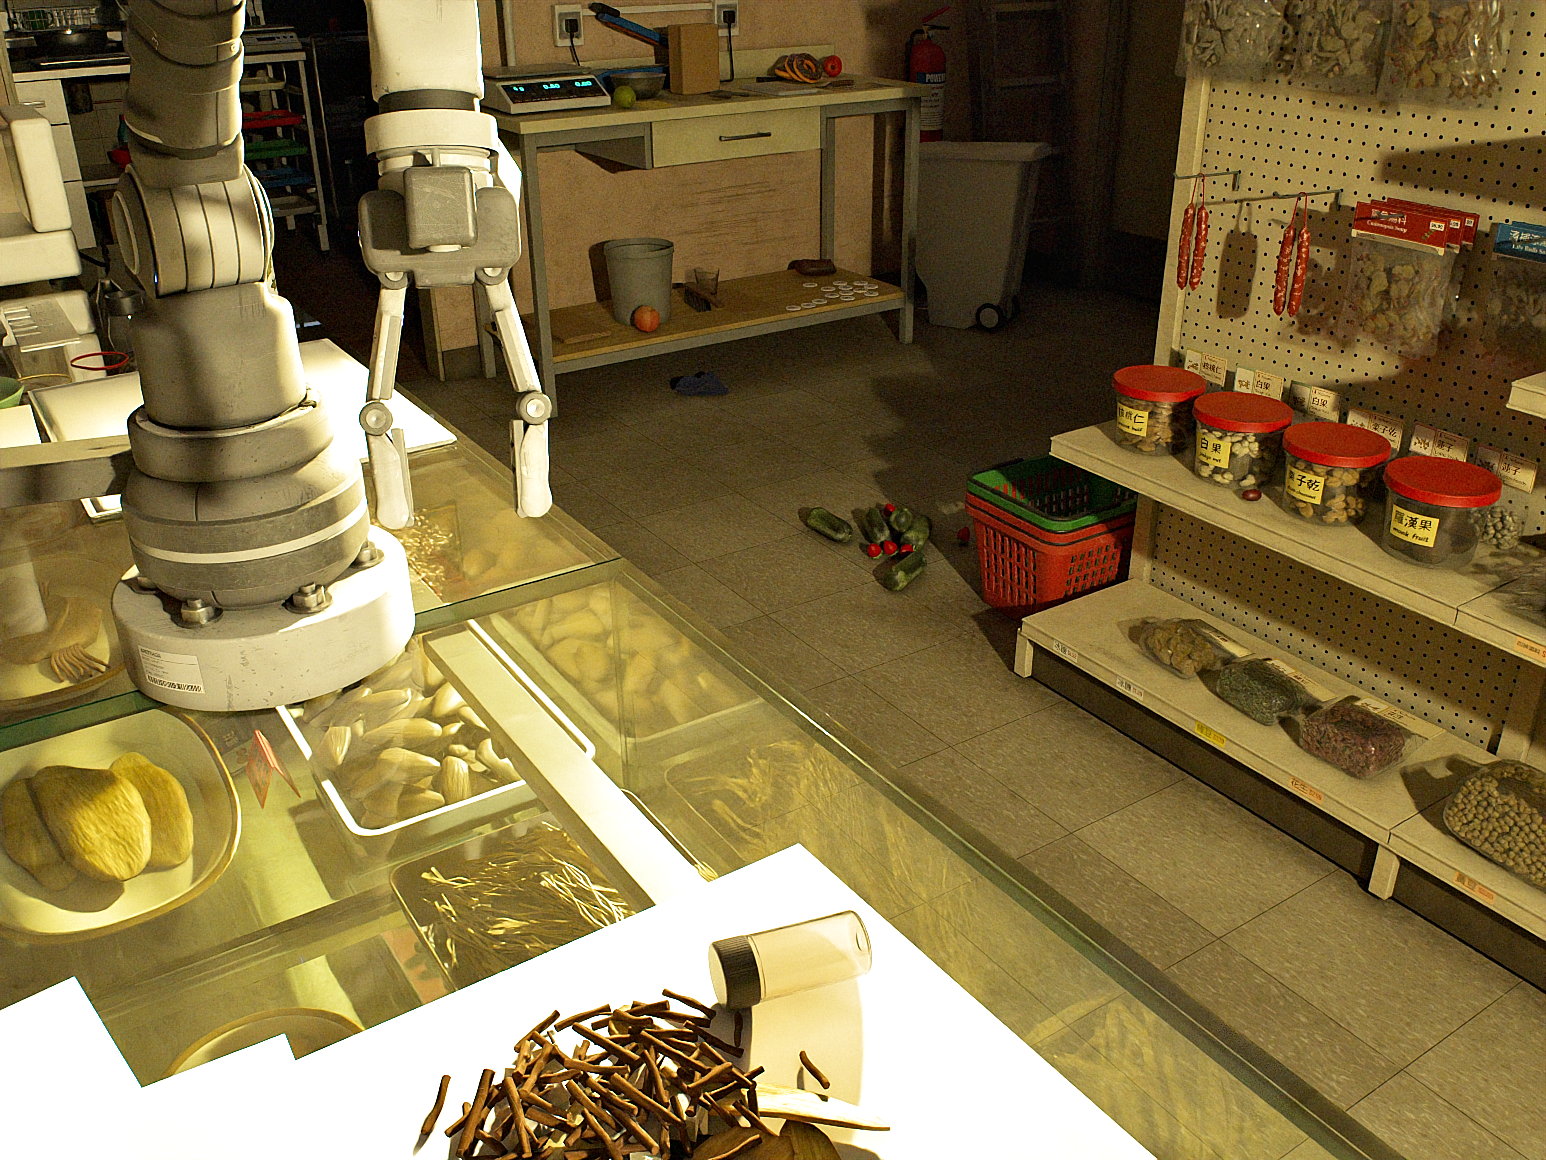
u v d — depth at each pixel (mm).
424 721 1006
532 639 2773
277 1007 1026
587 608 2895
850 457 3683
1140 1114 1655
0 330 1375
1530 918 1785
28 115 1592
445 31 452
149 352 698
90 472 752
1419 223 1902
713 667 2663
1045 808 2232
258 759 1016
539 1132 466
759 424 3928
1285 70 2139
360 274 5664
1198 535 2548
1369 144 2049
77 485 753
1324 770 2078
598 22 4170
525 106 3685
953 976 1879
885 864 2105
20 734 1048
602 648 2736
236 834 926
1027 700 2539
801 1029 527
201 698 737
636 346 4076
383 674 1074
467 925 832
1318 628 2364
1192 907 2003
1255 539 2069
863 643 2744
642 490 3486
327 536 749
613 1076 465
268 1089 500
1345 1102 1665
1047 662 2546
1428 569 1901
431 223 440
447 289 4223
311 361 1318
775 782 2307
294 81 7848
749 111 3946
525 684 1092
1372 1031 1772
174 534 714
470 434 3879
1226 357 2386
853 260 5057
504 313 480
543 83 3768
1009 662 2668
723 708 2525
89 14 7162
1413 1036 1762
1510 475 1929
